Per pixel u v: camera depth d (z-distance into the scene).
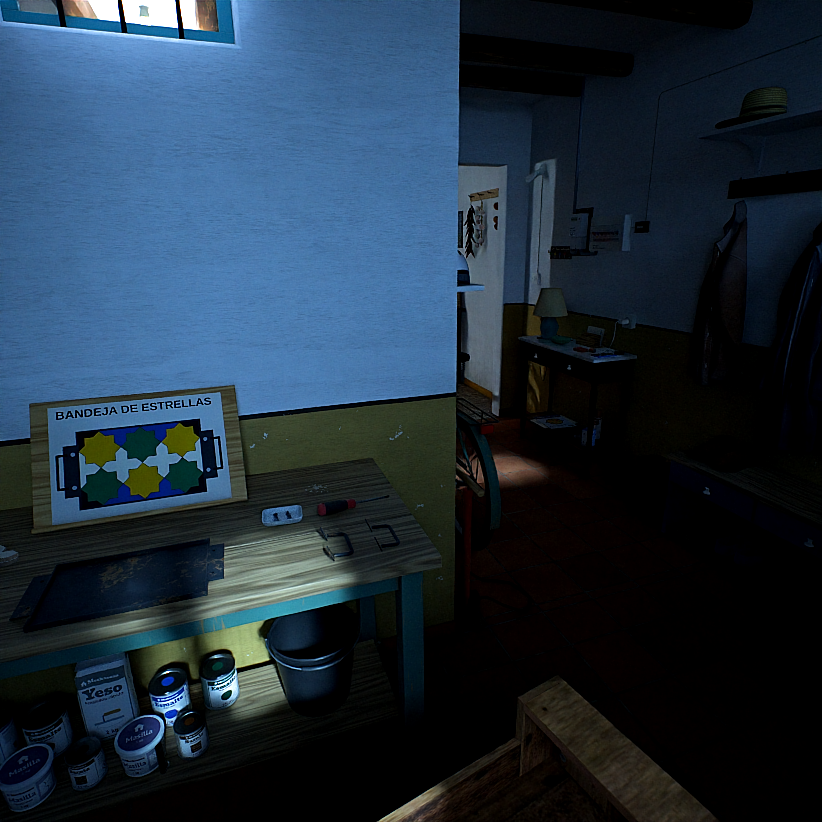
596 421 3.645
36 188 1.287
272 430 1.646
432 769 1.584
